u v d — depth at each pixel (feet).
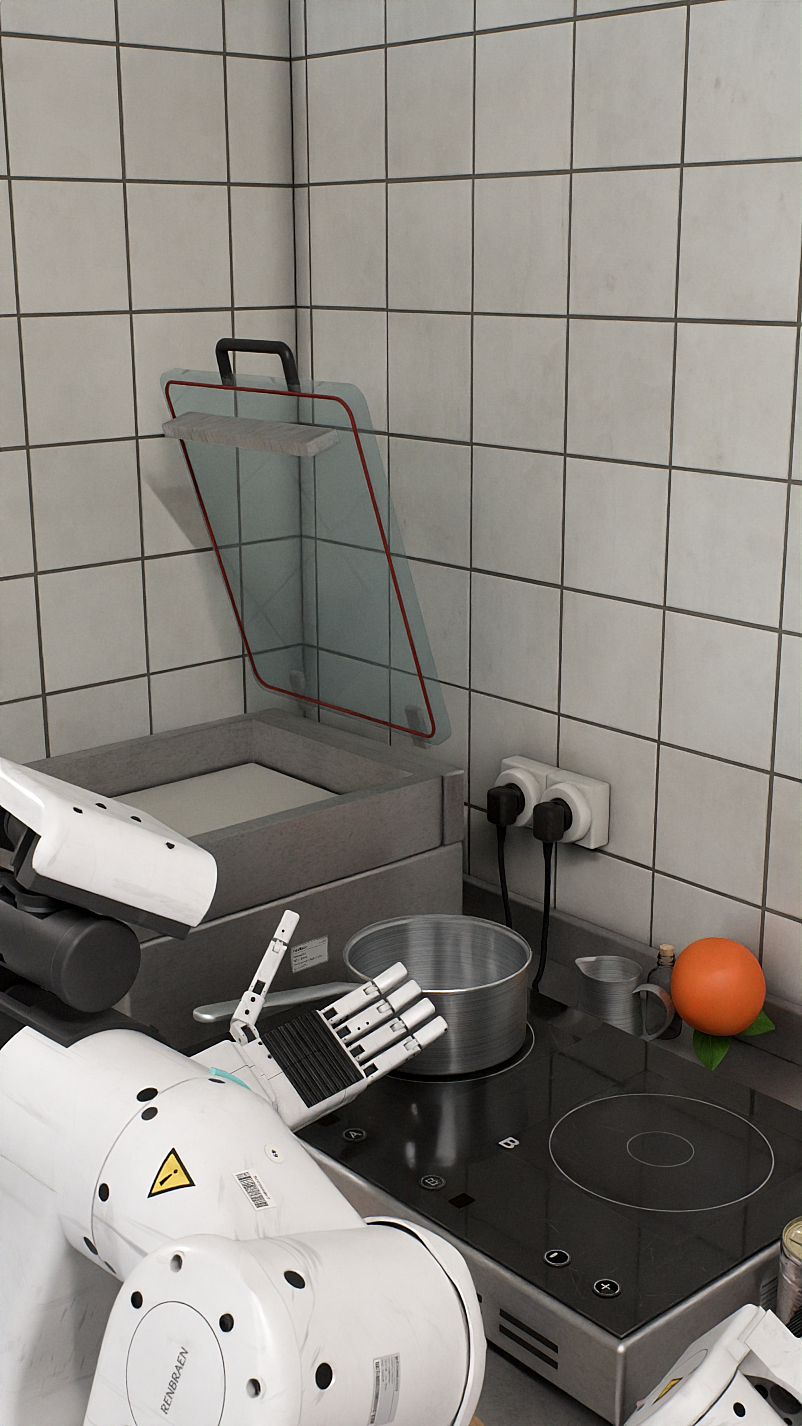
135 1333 2.189
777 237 5.116
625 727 5.984
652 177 5.435
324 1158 4.541
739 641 5.519
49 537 6.405
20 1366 2.604
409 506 6.654
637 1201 4.300
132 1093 2.449
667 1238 4.139
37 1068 2.564
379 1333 2.192
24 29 5.918
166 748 6.541
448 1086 4.897
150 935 5.300
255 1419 2.027
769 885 5.617
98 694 6.703
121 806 2.845
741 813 5.650
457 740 6.699
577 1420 3.901
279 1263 2.174
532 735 6.361
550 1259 4.055
